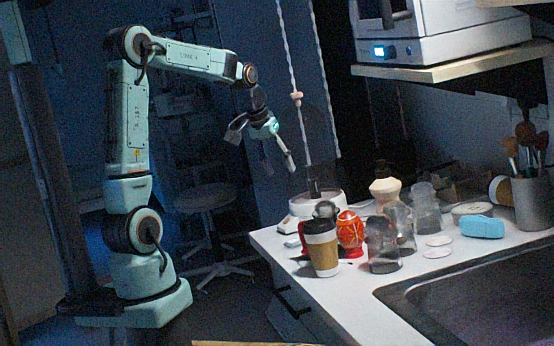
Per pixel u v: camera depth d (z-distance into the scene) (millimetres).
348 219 1613
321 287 1511
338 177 2266
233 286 4325
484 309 1463
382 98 2599
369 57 1838
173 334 1284
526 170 1601
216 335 3718
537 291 1487
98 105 6837
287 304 1730
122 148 1248
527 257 1476
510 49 1617
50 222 1271
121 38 1248
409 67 1667
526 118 1724
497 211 1741
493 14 1590
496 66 1565
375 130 2291
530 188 1551
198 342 1531
